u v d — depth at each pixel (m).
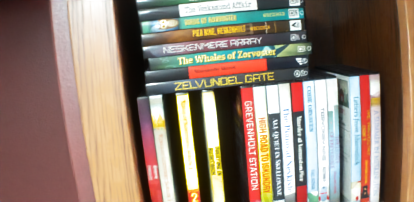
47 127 0.756
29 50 0.730
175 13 0.445
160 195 0.480
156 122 0.462
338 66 0.565
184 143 0.470
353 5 0.571
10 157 0.761
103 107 0.421
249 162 0.476
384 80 0.505
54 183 0.775
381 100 0.520
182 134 0.468
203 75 0.460
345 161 0.506
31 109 0.749
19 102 0.745
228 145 0.698
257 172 0.479
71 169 0.772
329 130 0.477
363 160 0.487
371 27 0.522
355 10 0.567
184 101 0.462
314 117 0.473
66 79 0.433
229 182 0.694
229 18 0.452
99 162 0.430
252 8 0.448
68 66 0.431
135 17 0.605
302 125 0.473
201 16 0.450
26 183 0.772
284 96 0.467
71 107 0.438
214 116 0.468
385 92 0.506
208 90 0.463
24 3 0.715
